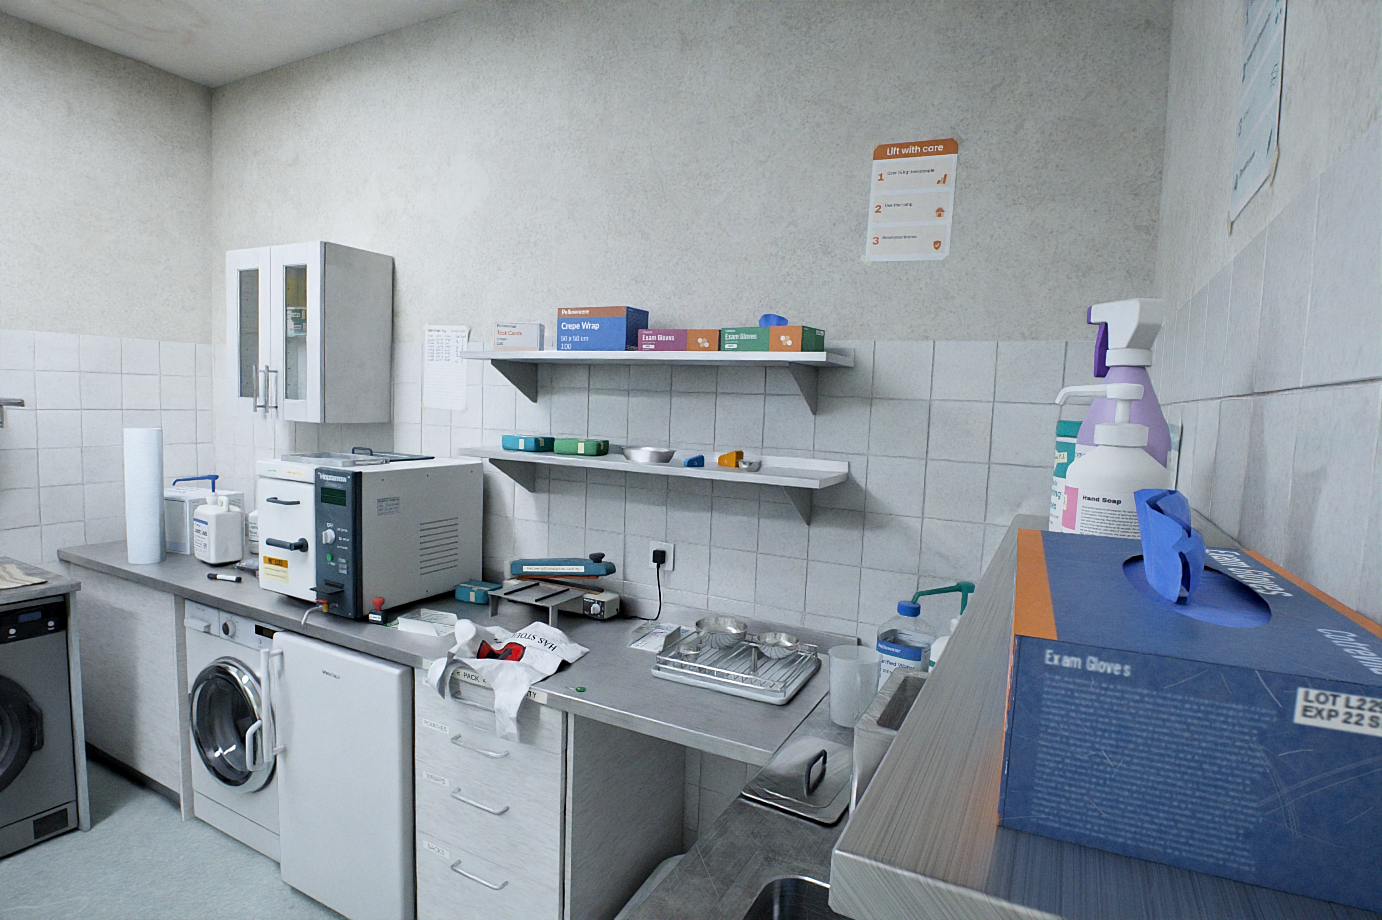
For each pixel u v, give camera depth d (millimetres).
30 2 2445
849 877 218
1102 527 485
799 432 1997
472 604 2315
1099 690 220
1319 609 270
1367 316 386
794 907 1031
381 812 1956
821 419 1966
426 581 2294
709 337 1932
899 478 1879
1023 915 195
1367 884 194
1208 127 1001
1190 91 1203
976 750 288
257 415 2645
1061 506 791
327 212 2860
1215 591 317
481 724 1796
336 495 2057
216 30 2652
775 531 2047
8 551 2661
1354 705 193
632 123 2191
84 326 2835
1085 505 494
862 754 1074
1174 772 213
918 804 247
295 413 2539
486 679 1706
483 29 2438
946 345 1805
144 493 2609
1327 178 466
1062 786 226
